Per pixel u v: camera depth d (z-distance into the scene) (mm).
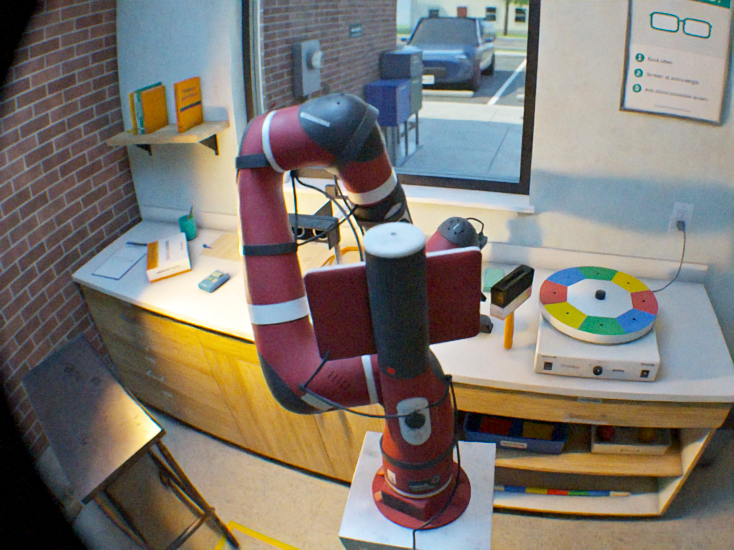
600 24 1334
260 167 667
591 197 1609
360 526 778
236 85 1638
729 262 1630
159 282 1505
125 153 1826
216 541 1347
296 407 695
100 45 1452
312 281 604
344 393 707
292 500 1642
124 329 1560
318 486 1736
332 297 623
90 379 1076
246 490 1634
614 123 1477
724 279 1666
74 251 1517
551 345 1231
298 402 689
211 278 1512
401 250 566
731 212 1540
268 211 683
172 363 1568
